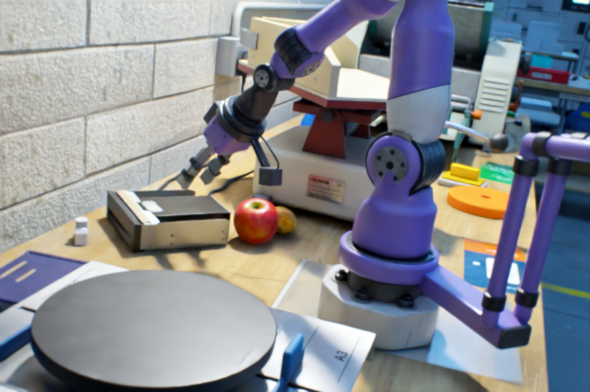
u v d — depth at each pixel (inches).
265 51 47.42
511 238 25.37
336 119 44.86
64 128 41.70
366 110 45.13
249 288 35.12
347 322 30.81
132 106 48.87
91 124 44.39
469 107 70.66
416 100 28.62
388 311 30.30
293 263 38.95
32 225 40.73
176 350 20.82
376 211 30.11
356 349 25.72
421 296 32.27
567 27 339.08
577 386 95.09
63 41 39.88
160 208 40.11
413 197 29.86
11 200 38.47
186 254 38.27
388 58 77.56
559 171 25.29
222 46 60.22
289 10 75.58
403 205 29.88
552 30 275.37
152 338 21.32
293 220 42.19
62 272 32.46
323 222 46.36
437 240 45.81
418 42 28.12
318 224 45.84
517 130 92.32
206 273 36.20
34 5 36.88
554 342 106.94
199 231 39.17
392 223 29.93
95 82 43.80
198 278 25.84
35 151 39.54
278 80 33.32
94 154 45.45
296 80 43.54
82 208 45.43
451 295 28.93
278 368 23.78
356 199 44.57
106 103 45.51
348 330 27.06
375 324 30.36
